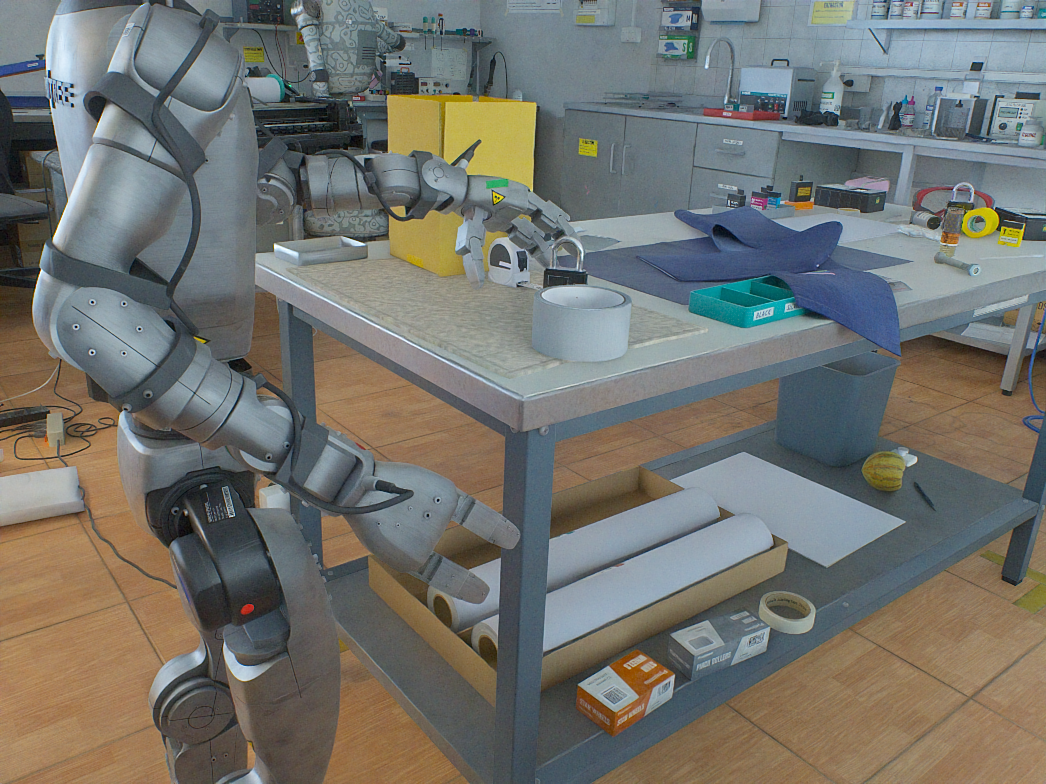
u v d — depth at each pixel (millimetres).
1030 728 1596
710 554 1533
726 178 4045
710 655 1345
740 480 1994
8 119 3961
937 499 1954
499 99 1327
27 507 2194
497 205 1035
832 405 2046
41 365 3145
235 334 770
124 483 833
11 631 1737
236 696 824
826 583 1616
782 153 3842
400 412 2871
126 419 839
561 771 1165
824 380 2045
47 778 1397
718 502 1890
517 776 1078
